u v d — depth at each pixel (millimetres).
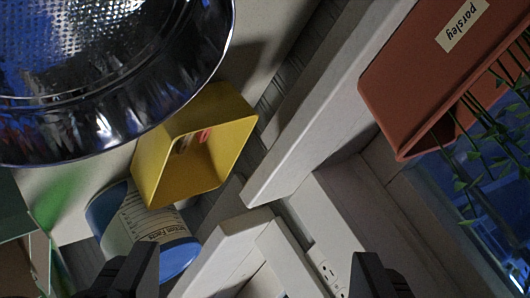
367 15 515
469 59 468
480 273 660
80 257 1326
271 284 938
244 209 823
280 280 792
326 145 666
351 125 658
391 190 725
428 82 501
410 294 166
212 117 630
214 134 741
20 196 534
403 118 526
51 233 736
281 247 777
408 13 511
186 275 831
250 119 675
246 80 710
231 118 638
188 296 864
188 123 614
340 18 631
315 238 725
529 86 491
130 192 728
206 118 626
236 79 695
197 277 813
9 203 528
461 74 476
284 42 687
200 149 774
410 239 703
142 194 701
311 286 748
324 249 717
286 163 643
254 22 622
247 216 772
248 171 819
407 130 525
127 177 740
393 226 715
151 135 642
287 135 620
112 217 717
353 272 185
